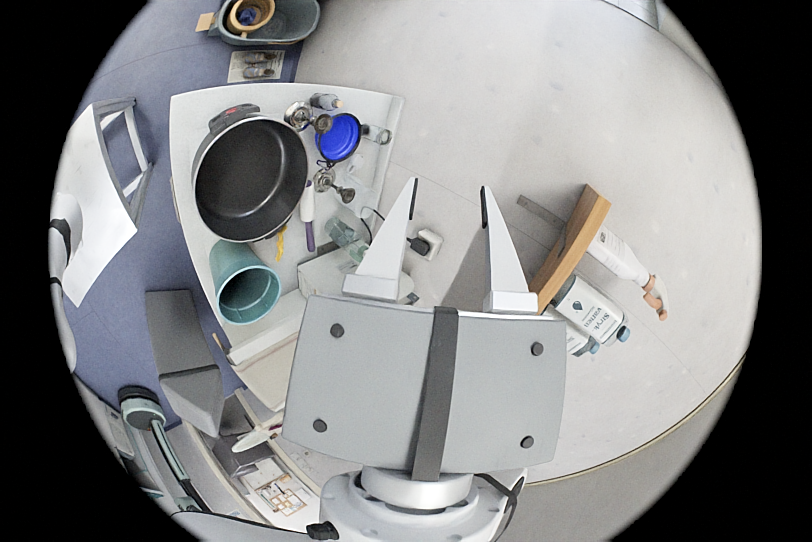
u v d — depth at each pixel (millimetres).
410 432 73
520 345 90
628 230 351
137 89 250
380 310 100
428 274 773
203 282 432
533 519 430
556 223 468
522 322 95
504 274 119
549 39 297
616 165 330
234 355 497
